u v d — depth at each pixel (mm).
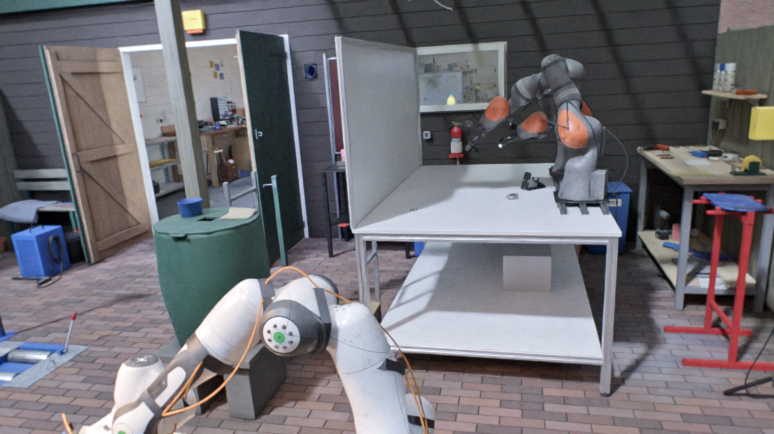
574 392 2803
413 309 3335
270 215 4918
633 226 5037
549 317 3125
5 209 5898
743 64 3962
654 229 5004
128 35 5590
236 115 10287
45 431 2735
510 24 4788
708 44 4507
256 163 4646
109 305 4284
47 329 3914
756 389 2749
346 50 2694
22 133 6197
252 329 1028
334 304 1043
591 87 4788
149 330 3802
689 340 3247
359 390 997
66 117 4961
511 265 3481
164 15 2827
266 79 4838
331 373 3114
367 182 3068
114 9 5544
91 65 5239
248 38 4504
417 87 4390
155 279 4807
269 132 4899
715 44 4497
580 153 2990
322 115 5382
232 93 10869
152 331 3784
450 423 2614
